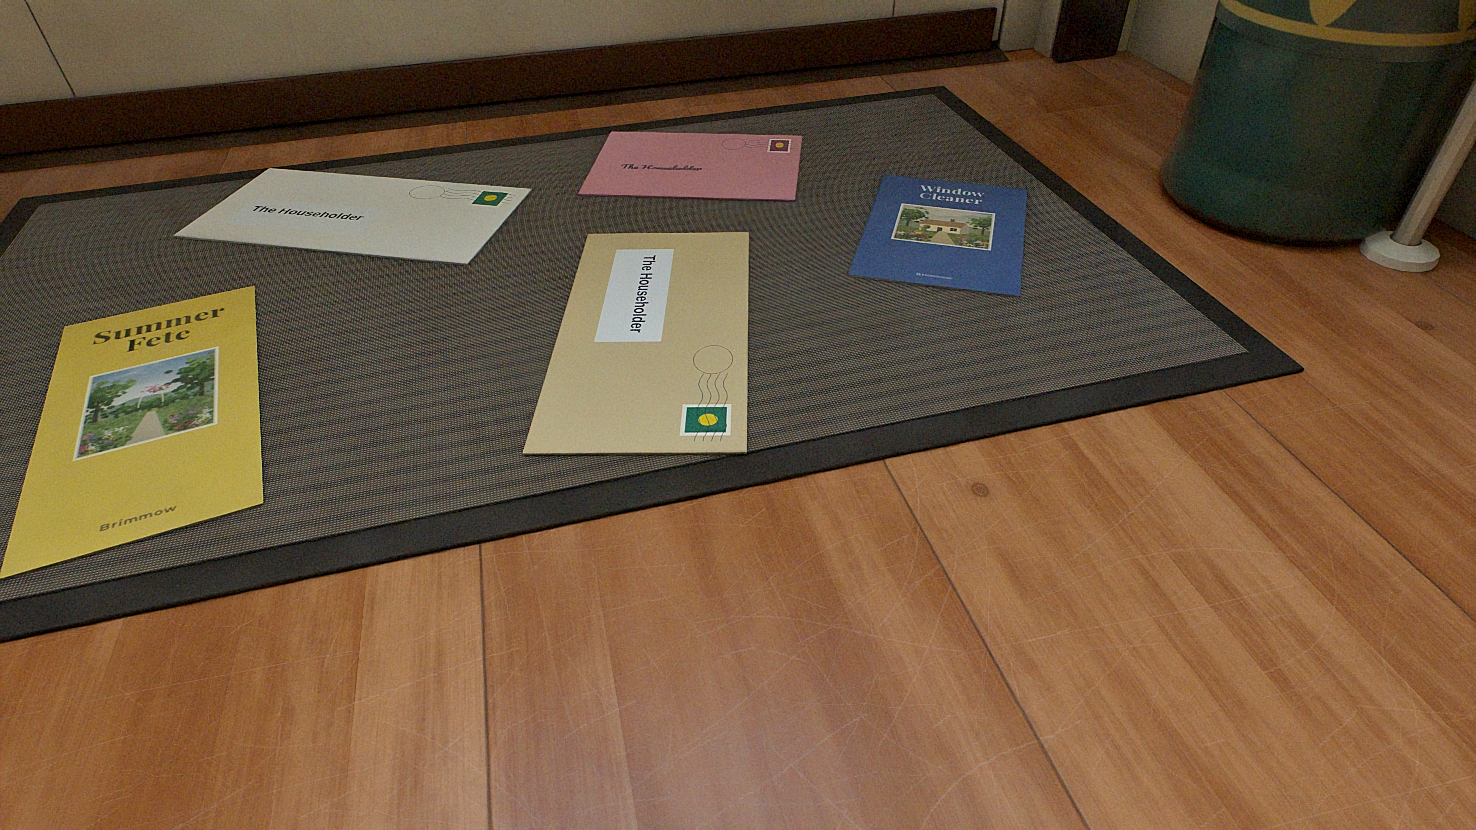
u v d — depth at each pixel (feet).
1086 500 1.314
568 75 2.547
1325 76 1.659
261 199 2.094
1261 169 1.809
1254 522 1.274
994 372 1.537
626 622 1.159
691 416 1.449
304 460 1.394
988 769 0.995
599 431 1.424
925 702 1.061
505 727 1.046
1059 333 1.624
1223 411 1.465
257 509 1.313
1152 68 2.727
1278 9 1.662
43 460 1.397
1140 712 1.046
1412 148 1.745
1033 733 1.027
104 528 1.281
